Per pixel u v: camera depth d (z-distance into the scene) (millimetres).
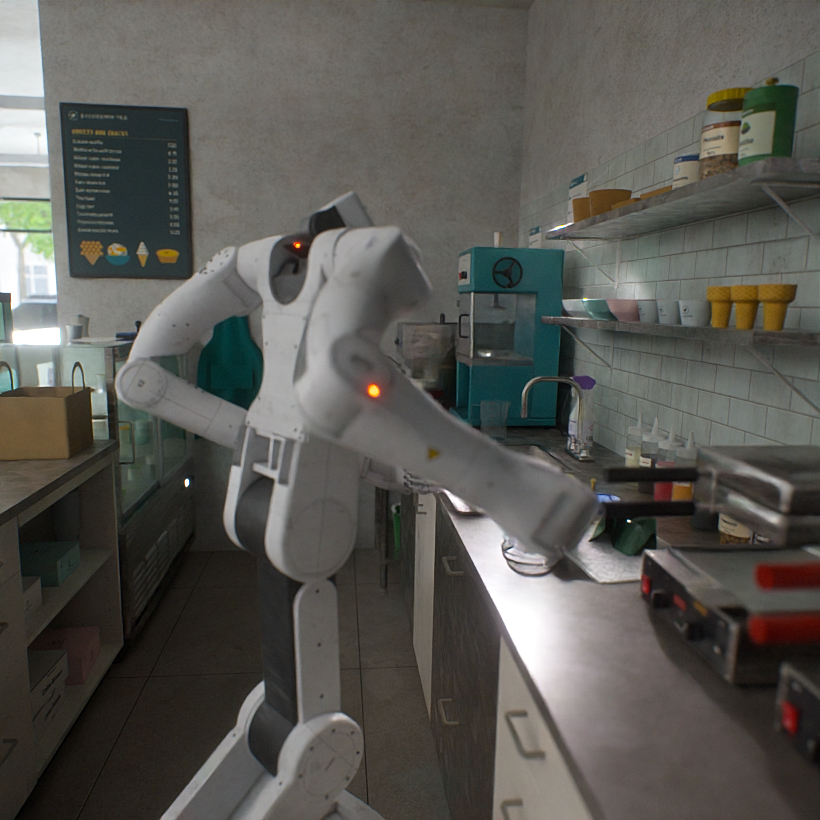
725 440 1705
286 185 3531
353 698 2414
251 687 2471
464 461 744
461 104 3556
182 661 2639
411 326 3175
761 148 1244
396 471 1374
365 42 3458
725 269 1707
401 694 2445
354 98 3496
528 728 1019
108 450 2323
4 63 4485
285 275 1141
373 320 777
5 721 1650
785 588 608
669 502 990
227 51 3397
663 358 2032
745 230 1623
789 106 1226
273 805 1103
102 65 3349
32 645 2312
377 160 3558
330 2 3410
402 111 3531
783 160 1154
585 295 2678
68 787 1949
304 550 1075
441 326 3190
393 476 1361
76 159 3386
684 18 1925
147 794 1928
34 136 6383
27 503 1720
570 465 2162
